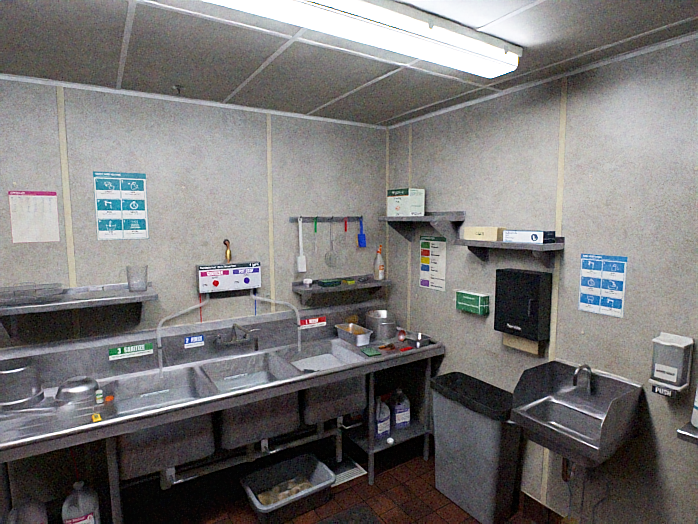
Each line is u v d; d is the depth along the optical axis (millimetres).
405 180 3213
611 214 1937
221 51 1811
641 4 1402
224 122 2657
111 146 2327
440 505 2547
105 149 2312
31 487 2250
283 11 1272
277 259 2939
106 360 2361
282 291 2982
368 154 3284
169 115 2477
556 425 2011
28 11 1422
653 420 1829
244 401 2141
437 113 2872
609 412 1697
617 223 1916
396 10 1398
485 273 2601
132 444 1932
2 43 1676
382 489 2708
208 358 2682
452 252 2833
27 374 1979
